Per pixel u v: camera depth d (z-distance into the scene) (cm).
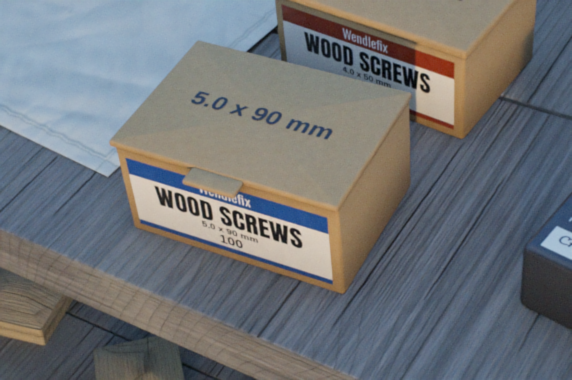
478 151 70.8
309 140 62.6
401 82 71.6
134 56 79.4
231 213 63.4
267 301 63.7
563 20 79.2
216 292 64.5
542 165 69.5
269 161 61.7
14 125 75.7
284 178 60.7
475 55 68.6
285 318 62.8
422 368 59.8
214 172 61.5
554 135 71.2
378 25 69.7
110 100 76.3
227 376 123.5
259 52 79.3
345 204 60.2
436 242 65.8
